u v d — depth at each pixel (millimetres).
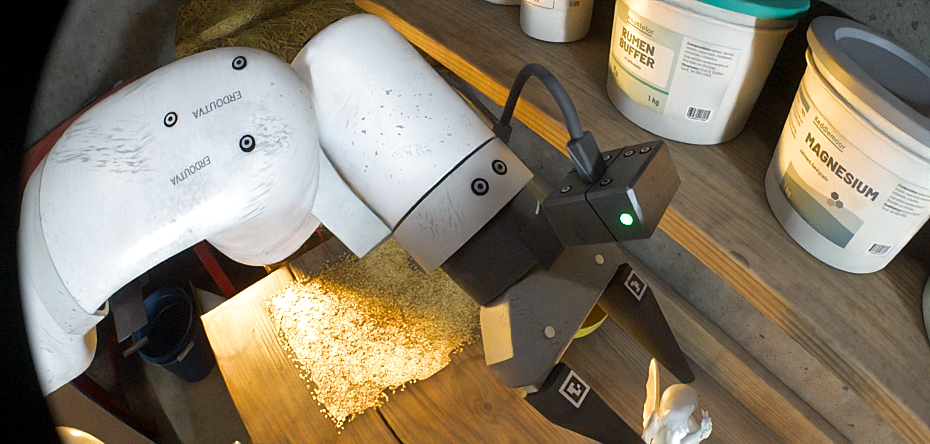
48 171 96
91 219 101
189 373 1265
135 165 112
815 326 252
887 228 239
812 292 267
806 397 578
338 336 666
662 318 289
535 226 215
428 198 213
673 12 272
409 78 215
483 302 239
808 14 357
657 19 283
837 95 220
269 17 869
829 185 249
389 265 762
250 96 136
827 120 236
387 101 207
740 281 283
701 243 295
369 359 648
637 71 321
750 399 637
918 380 227
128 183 110
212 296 1056
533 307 230
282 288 706
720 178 325
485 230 224
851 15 325
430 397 627
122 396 1051
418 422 600
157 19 922
